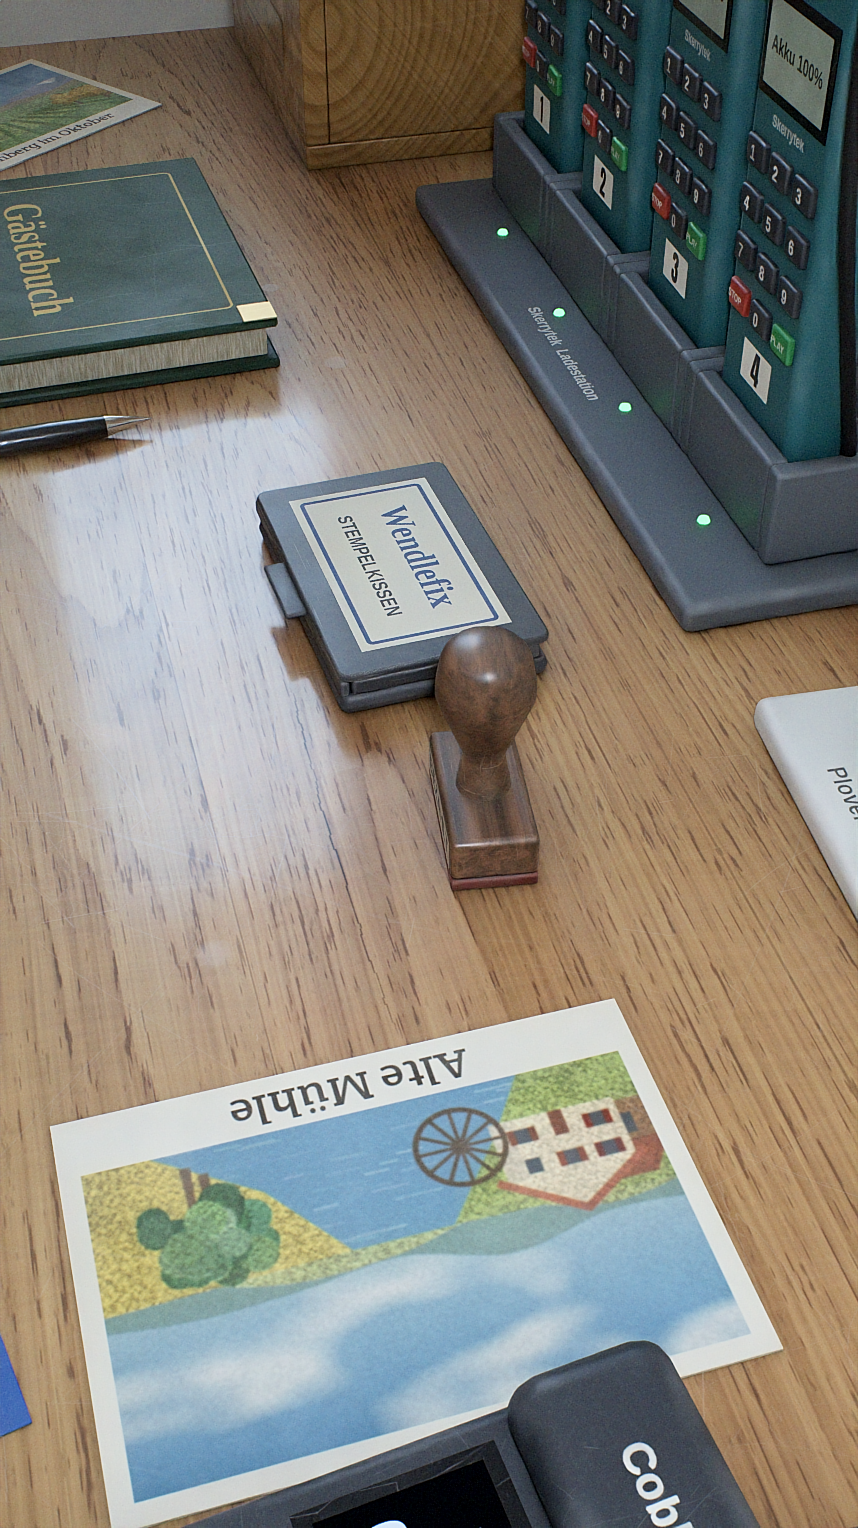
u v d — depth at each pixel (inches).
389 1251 15.77
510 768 19.71
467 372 27.95
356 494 24.03
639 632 22.79
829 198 20.34
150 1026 17.80
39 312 27.65
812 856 19.66
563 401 26.34
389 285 30.25
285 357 28.32
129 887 19.29
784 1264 15.72
